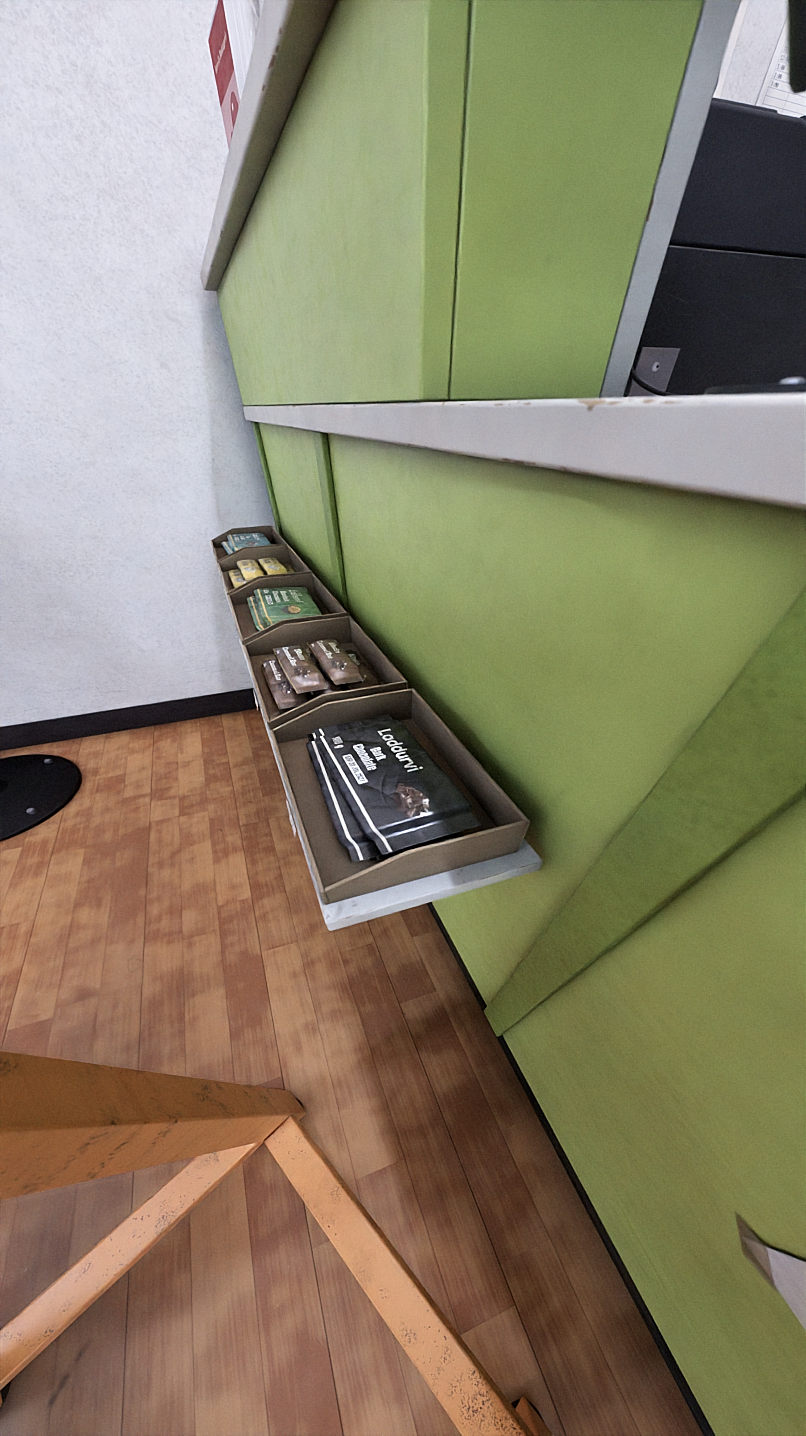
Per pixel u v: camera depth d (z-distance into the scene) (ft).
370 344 0.955
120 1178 1.881
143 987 2.501
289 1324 1.579
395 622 1.569
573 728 0.815
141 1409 1.447
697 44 0.625
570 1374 1.494
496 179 0.663
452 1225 1.767
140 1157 0.876
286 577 2.314
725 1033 0.703
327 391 1.299
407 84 0.609
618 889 0.799
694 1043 0.782
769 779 0.480
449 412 0.753
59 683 3.926
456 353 0.805
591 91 0.628
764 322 1.356
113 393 2.664
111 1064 2.208
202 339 2.608
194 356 2.651
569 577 0.700
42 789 3.693
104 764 4.069
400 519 1.240
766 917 0.568
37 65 1.863
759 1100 0.681
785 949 0.558
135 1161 0.871
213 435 2.957
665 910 0.741
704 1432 1.387
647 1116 1.023
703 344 1.350
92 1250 1.461
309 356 1.347
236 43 1.642
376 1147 1.954
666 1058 0.877
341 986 2.498
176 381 2.708
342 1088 2.124
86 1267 1.432
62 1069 0.694
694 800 0.581
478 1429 1.201
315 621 1.829
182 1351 1.535
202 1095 1.103
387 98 0.656
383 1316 1.352
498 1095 2.099
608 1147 1.299
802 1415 0.838
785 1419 0.895
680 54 0.627
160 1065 2.203
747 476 0.379
